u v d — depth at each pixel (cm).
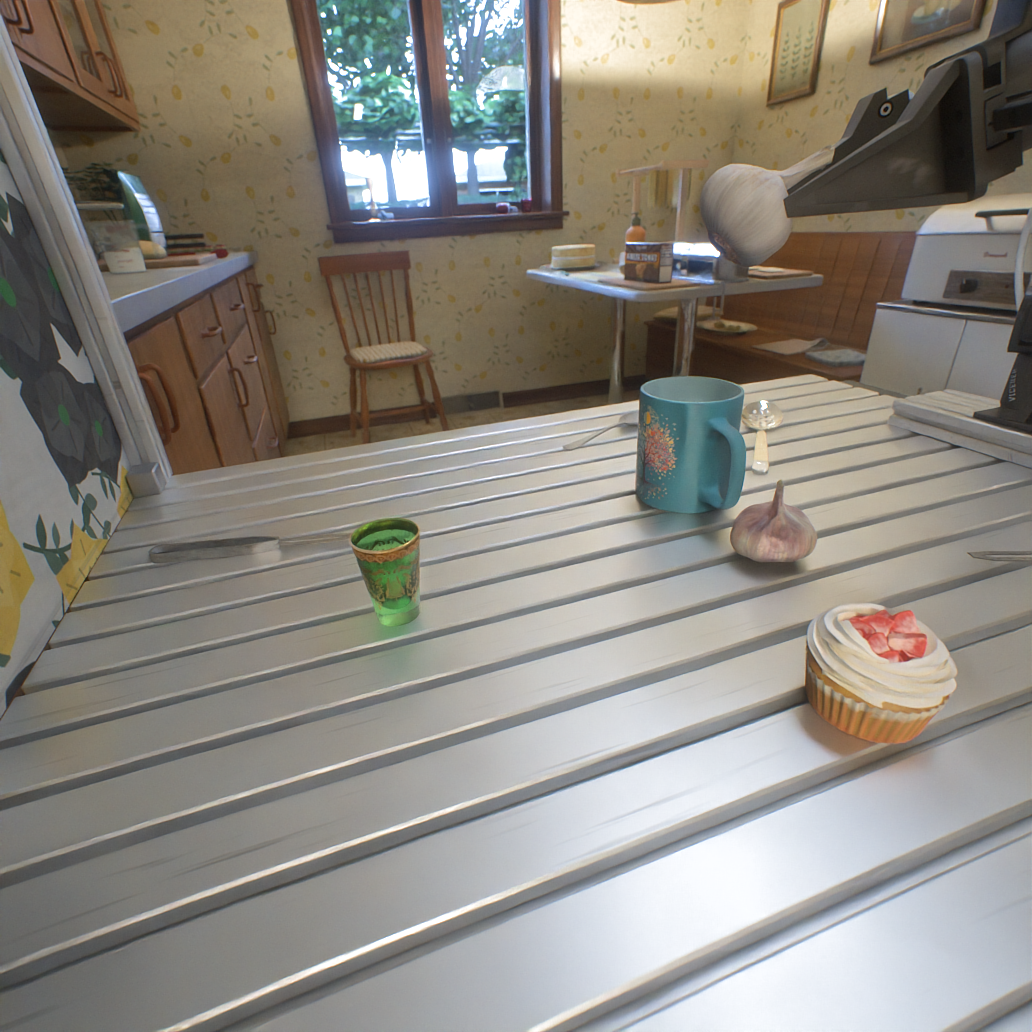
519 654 35.6
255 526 52.7
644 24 273.7
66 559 43.7
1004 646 33.8
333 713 32.8
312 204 265.3
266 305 277.7
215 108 240.8
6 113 47.6
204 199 252.7
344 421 312.1
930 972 20.0
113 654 37.4
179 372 109.3
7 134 47.6
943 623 35.9
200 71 234.7
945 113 28.0
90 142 234.3
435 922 22.1
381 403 315.0
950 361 172.5
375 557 35.2
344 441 298.3
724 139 307.7
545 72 273.7
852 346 250.0
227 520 54.1
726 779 26.9
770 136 285.7
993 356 161.2
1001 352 159.1
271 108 246.1
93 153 236.0
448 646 36.5
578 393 346.2
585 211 302.7
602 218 306.8
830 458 59.8
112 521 53.5
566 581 42.2
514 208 302.0
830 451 62.0
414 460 65.6
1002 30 29.3
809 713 30.1
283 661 35.9
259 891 24.5
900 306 184.0
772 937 22.1
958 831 24.2
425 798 26.9
